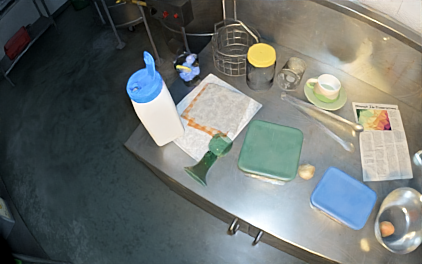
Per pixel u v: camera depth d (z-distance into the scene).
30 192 1.333
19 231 0.948
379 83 0.864
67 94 1.830
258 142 0.667
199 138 0.777
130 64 1.980
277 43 0.999
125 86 1.855
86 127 1.657
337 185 0.615
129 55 2.040
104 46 2.129
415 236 0.546
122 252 1.206
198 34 1.548
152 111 0.612
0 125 1.647
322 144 0.770
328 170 0.636
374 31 0.710
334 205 0.587
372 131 0.789
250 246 1.267
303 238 0.619
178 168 0.730
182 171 0.725
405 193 0.610
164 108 0.630
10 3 1.465
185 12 1.332
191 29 1.518
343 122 0.811
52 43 2.253
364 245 0.593
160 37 2.147
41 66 2.055
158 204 1.387
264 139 0.672
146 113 0.605
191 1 1.325
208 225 1.331
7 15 1.733
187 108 0.828
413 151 0.745
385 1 0.637
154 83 0.569
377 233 0.561
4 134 1.593
